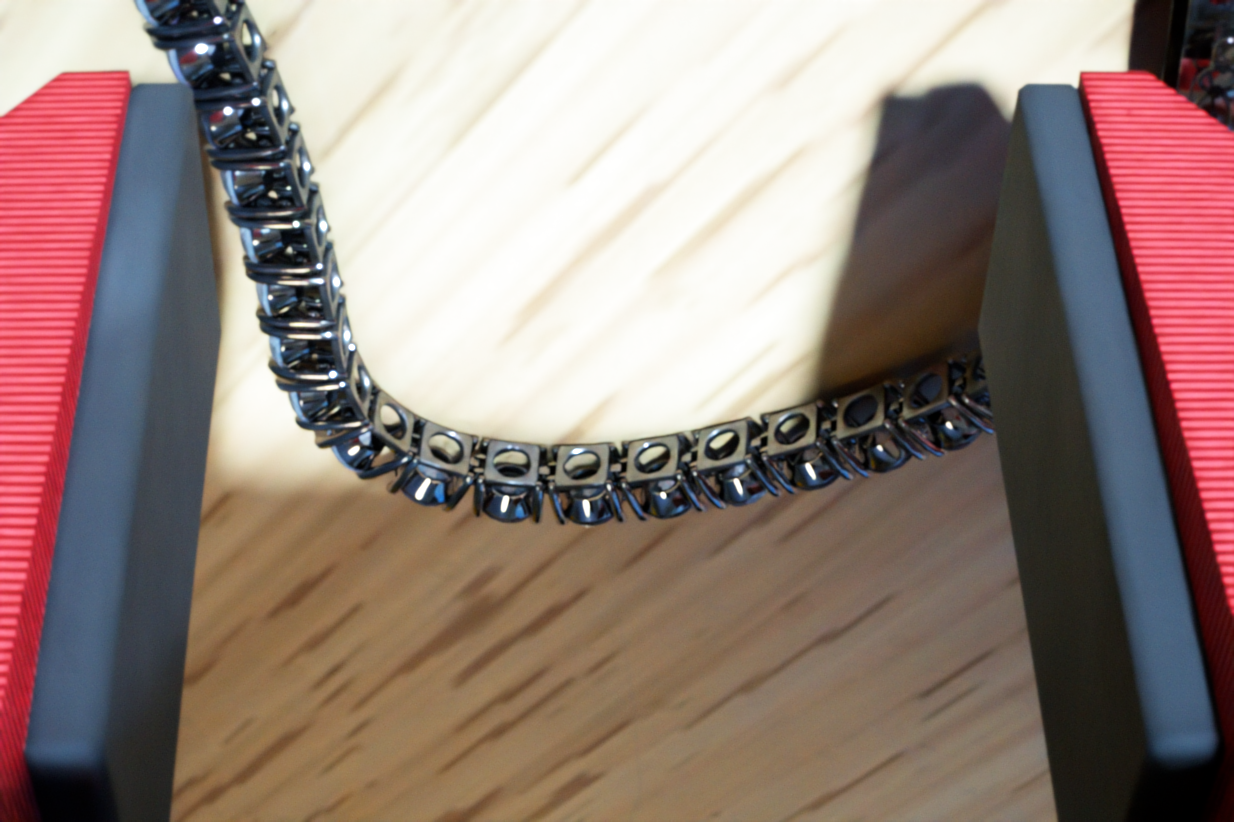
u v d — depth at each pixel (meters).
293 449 0.125
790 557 0.129
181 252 0.078
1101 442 0.071
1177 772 0.064
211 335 0.086
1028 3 0.099
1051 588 0.076
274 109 0.106
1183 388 0.070
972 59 0.102
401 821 0.153
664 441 0.121
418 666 0.139
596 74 0.104
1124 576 0.067
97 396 0.071
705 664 0.137
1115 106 0.080
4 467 0.066
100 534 0.067
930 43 0.101
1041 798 0.146
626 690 0.140
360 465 0.120
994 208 0.108
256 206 0.107
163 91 0.080
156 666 0.072
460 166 0.109
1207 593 0.066
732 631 0.135
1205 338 0.071
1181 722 0.064
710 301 0.114
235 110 0.103
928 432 0.118
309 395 0.117
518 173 0.109
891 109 0.104
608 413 0.121
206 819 0.155
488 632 0.136
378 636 0.137
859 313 0.114
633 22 0.101
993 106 0.104
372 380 0.119
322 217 0.110
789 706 0.140
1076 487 0.073
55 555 0.067
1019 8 0.099
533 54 0.103
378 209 0.111
